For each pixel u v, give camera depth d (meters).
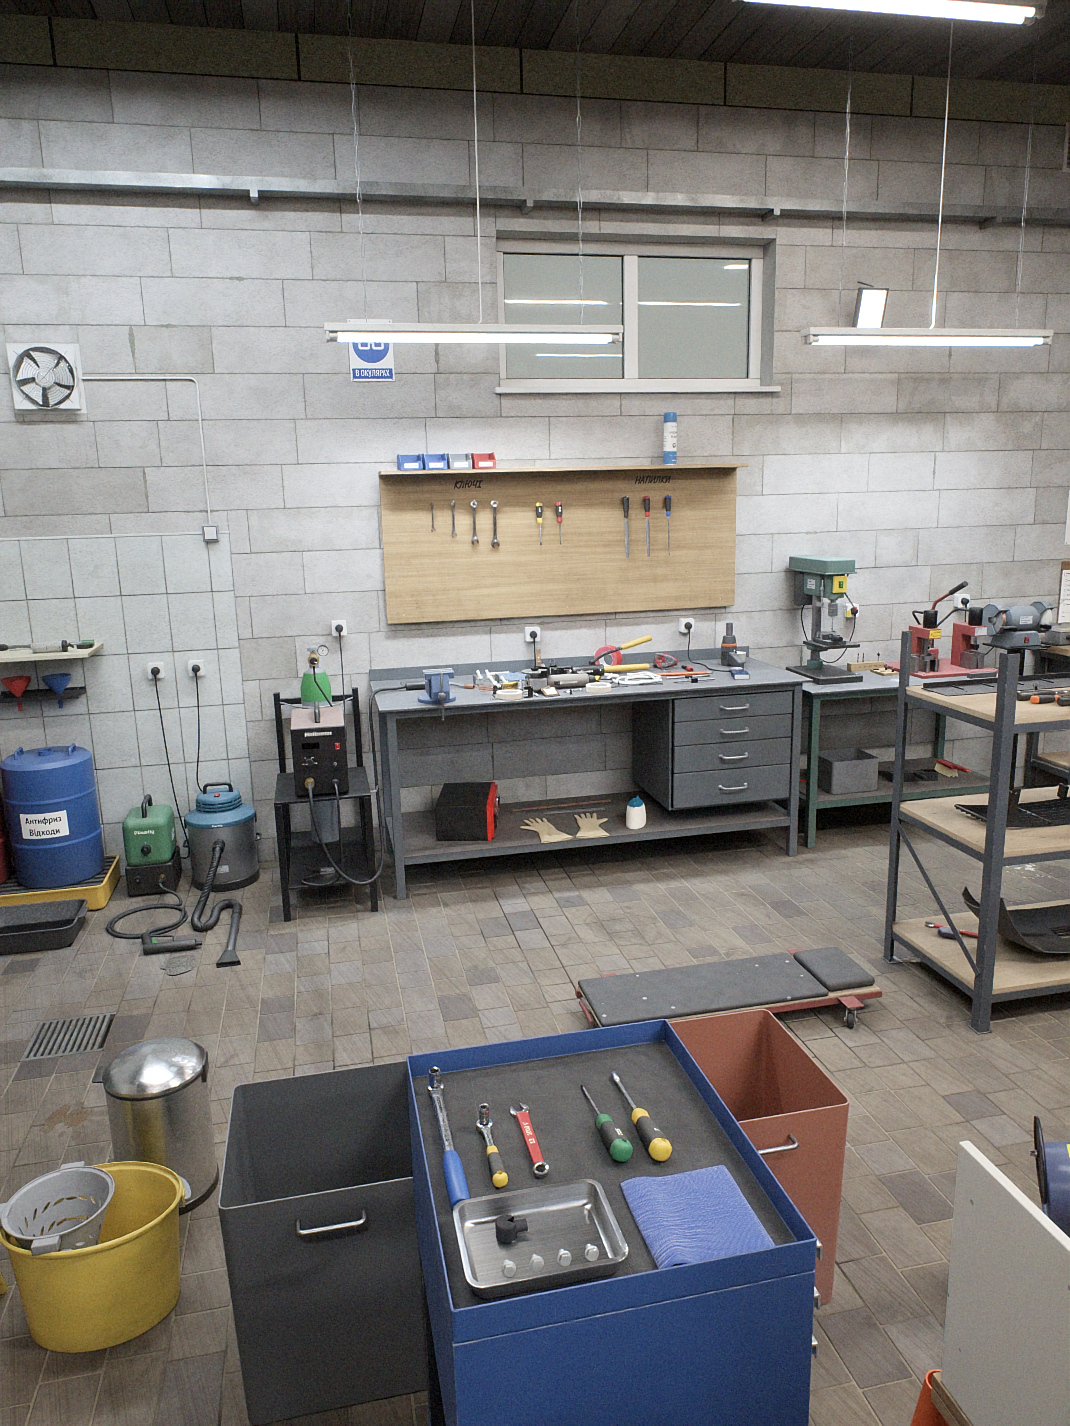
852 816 5.306
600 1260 1.173
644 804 4.963
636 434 4.833
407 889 4.477
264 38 4.145
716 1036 2.389
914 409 5.122
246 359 4.385
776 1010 3.229
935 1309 2.122
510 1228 1.237
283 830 4.083
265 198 4.270
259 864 4.835
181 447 4.400
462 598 4.776
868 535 5.211
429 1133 1.463
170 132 4.142
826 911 4.126
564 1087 1.567
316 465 4.540
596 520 4.840
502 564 4.784
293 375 4.441
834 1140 2.039
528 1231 1.260
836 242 4.854
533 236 4.632
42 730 4.517
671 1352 1.172
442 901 4.334
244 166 4.228
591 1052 1.663
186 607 4.543
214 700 4.656
